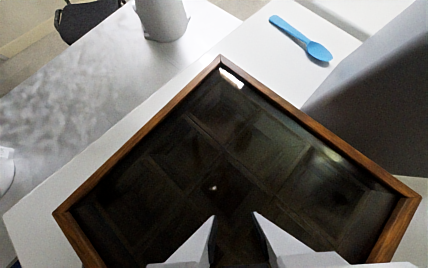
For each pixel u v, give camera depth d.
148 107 0.231
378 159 0.166
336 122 0.170
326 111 0.169
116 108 0.385
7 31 1.404
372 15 0.264
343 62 0.205
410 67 0.092
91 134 0.368
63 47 1.542
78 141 0.364
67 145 0.362
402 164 0.148
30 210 0.196
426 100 0.098
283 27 0.256
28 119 0.387
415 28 0.094
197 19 0.462
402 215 0.102
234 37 0.263
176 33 0.427
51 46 1.553
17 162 0.355
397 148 0.139
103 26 0.471
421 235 0.170
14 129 0.381
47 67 0.433
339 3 0.276
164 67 0.416
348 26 0.268
